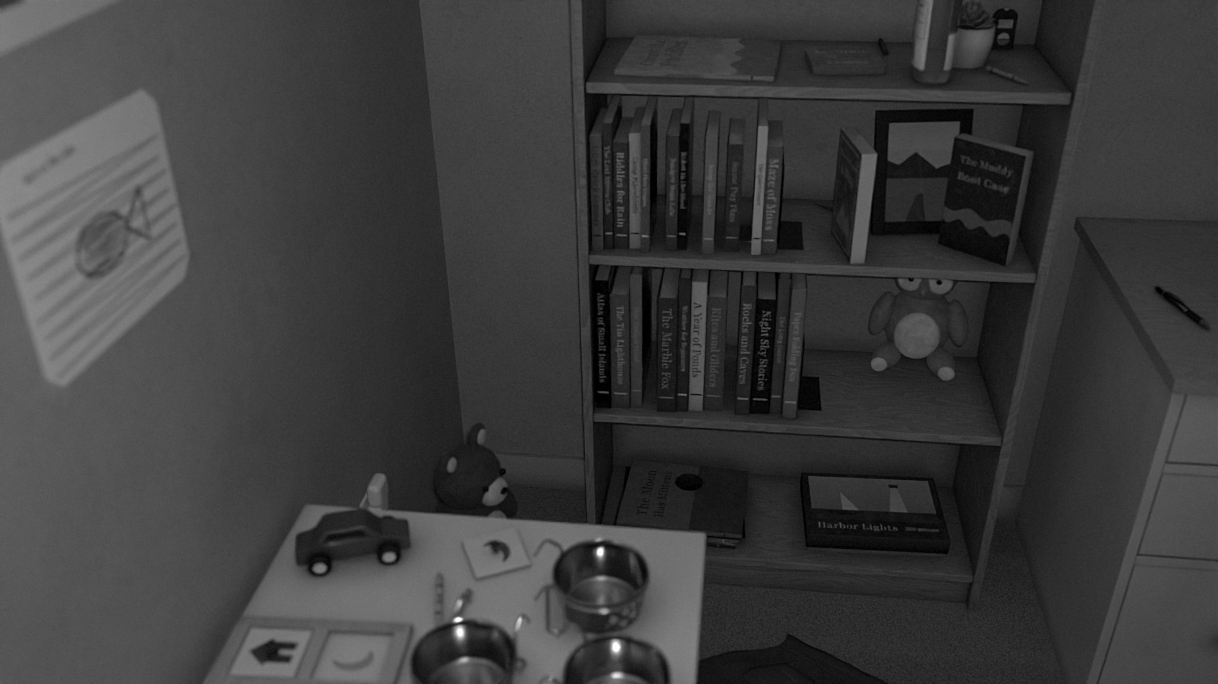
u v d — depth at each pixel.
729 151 1.808
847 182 1.841
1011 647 2.108
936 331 2.018
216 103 1.268
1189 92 1.932
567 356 2.383
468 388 2.461
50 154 0.967
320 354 1.627
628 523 2.250
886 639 2.131
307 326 1.572
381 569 1.430
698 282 1.934
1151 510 1.708
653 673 1.241
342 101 1.664
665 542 1.467
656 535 1.480
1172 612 1.804
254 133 1.370
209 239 1.267
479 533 1.489
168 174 1.168
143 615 1.164
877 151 1.910
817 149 2.047
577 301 2.309
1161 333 1.674
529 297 2.319
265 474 1.454
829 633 2.147
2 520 0.929
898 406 2.076
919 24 1.678
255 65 1.363
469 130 2.143
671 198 1.859
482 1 2.010
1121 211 2.058
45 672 0.999
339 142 1.660
